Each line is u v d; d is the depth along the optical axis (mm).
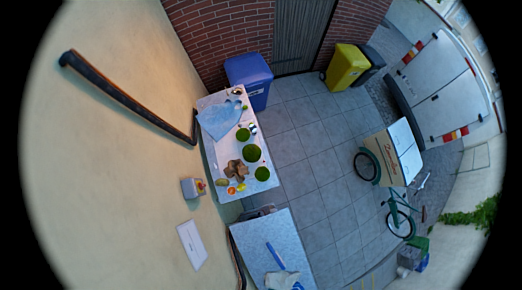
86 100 156
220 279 488
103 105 225
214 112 1019
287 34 1525
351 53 1512
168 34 771
